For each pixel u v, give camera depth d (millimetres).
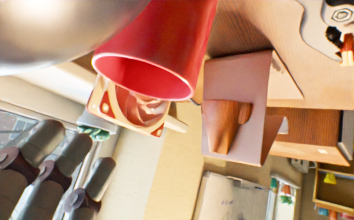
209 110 259
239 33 245
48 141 103
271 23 218
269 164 1412
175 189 639
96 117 433
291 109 490
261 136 242
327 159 533
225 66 282
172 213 633
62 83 414
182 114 649
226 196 890
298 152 540
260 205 1260
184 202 678
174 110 619
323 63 259
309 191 2514
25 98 486
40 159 100
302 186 2564
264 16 212
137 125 299
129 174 612
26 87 486
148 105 321
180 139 647
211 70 295
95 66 170
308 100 364
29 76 426
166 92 211
